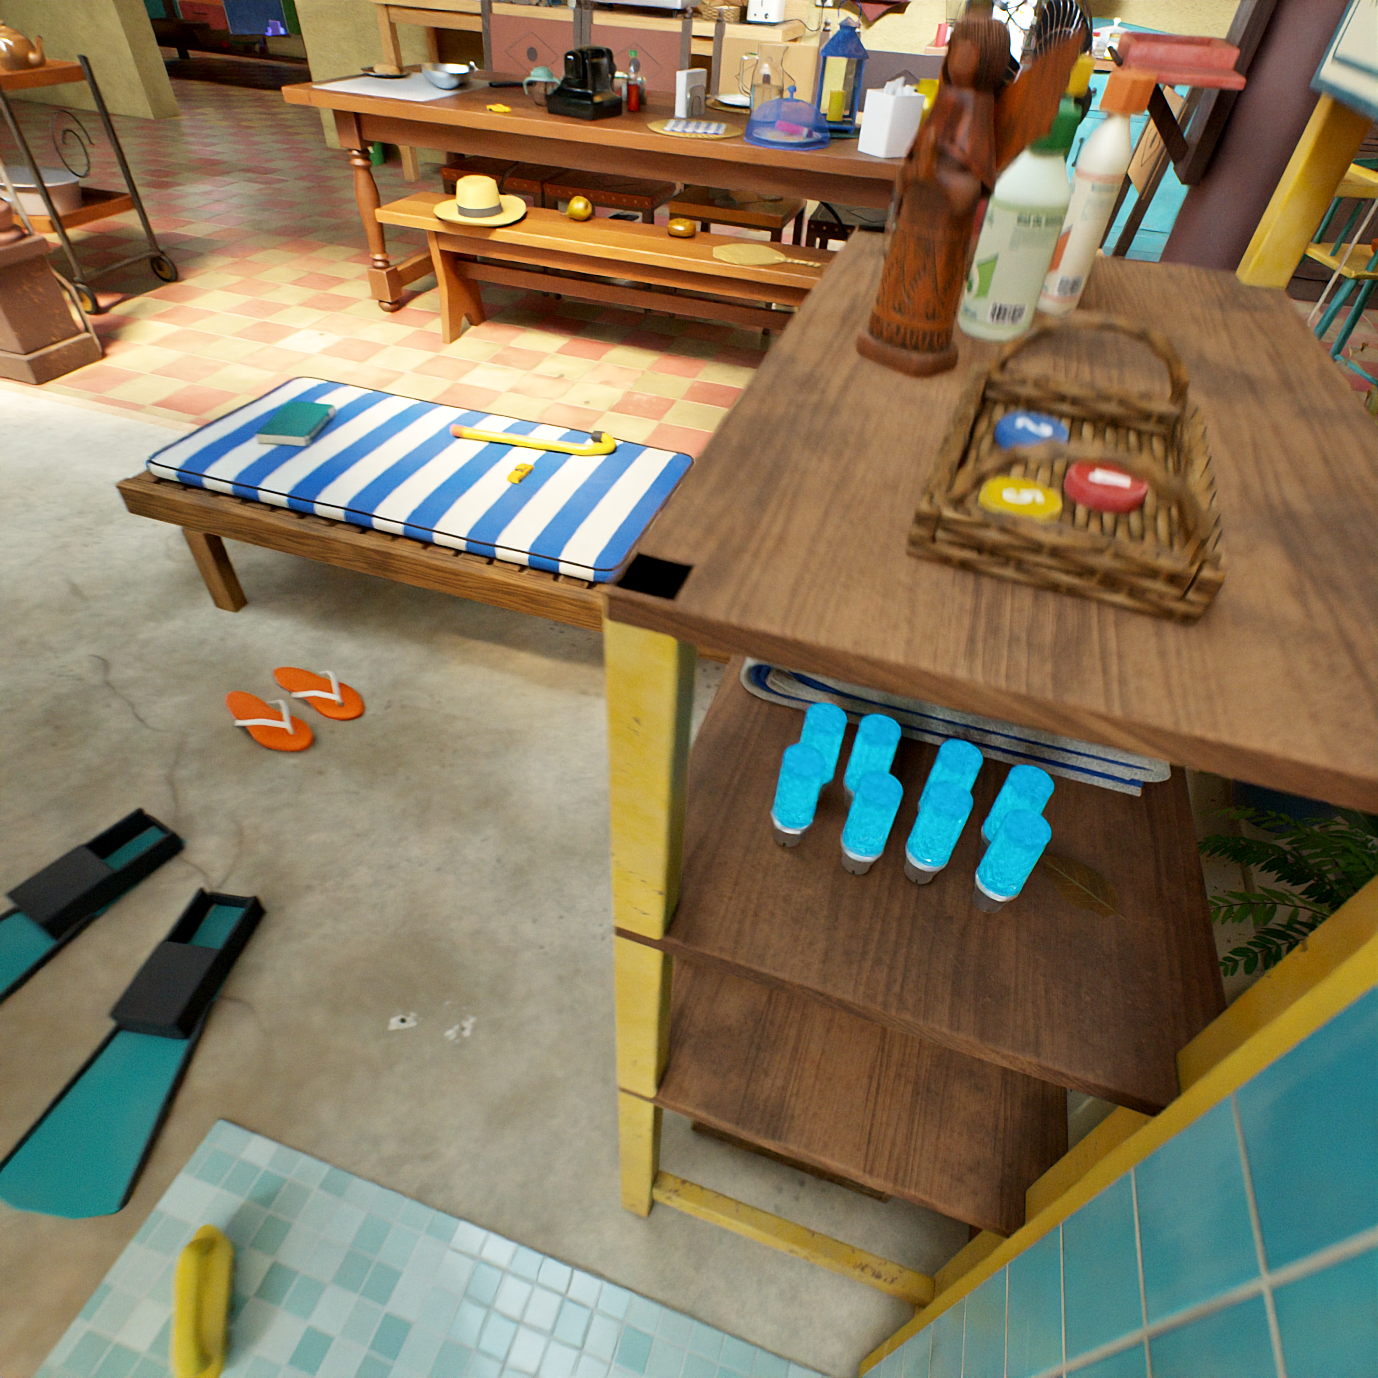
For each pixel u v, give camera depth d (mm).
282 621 1925
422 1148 1118
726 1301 1011
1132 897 624
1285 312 736
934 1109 789
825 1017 850
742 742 724
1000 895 580
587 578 1577
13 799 1514
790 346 622
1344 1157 272
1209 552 369
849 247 830
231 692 1726
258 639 1874
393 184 5040
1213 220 1536
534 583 1585
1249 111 1437
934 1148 763
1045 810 683
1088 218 648
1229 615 391
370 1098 1162
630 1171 962
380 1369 947
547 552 1598
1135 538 416
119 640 1848
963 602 388
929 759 720
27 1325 967
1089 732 347
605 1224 1063
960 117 500
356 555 1678
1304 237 763
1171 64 1385
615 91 3213
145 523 2197
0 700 1695
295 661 1825
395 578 1685
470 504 1701
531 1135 1136
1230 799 1008
